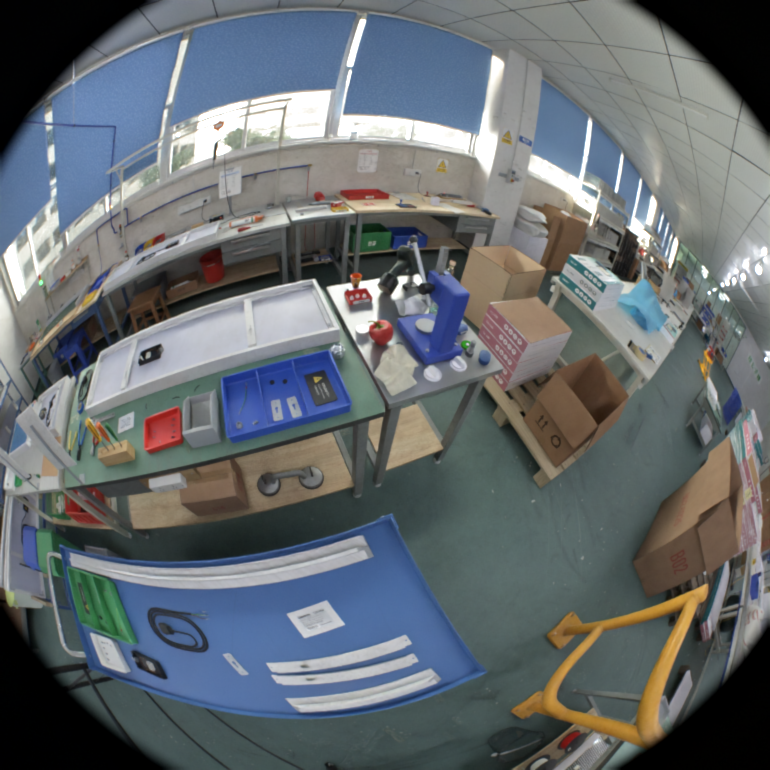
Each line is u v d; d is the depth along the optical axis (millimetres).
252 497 1171
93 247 1169
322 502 1396
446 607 1064
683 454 1752
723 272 2570
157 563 363
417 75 1438
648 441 1855
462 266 3289
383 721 425
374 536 568
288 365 909
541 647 786
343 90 1530
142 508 929
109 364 771
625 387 2305
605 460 1706
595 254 4217
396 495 1474
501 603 1064
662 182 2228
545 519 1411
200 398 769
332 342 1022
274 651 323
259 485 1198
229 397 814
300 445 1394
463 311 883
